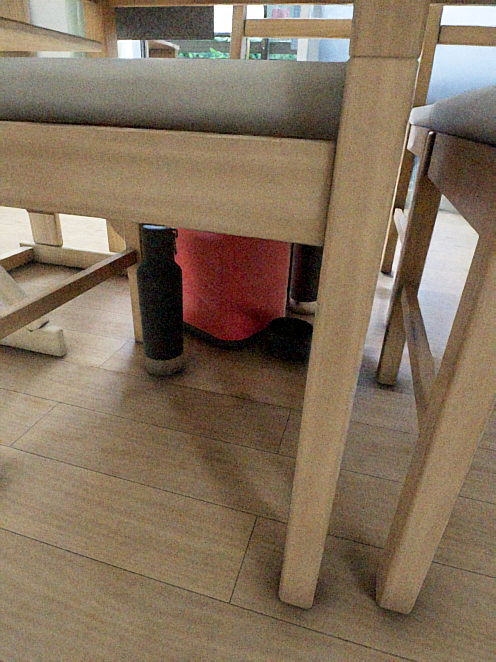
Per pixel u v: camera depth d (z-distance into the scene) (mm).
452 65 1961
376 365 823
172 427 638
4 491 518
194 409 678
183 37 1086
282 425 653
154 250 656
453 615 411
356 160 222
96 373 755
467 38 1029
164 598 414
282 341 805
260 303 841
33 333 781
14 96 308
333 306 262
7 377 731
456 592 432
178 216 277
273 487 545
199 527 487
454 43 1041
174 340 729
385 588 399
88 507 504
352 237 240
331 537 483
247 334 843
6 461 561
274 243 807
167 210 277
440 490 330
